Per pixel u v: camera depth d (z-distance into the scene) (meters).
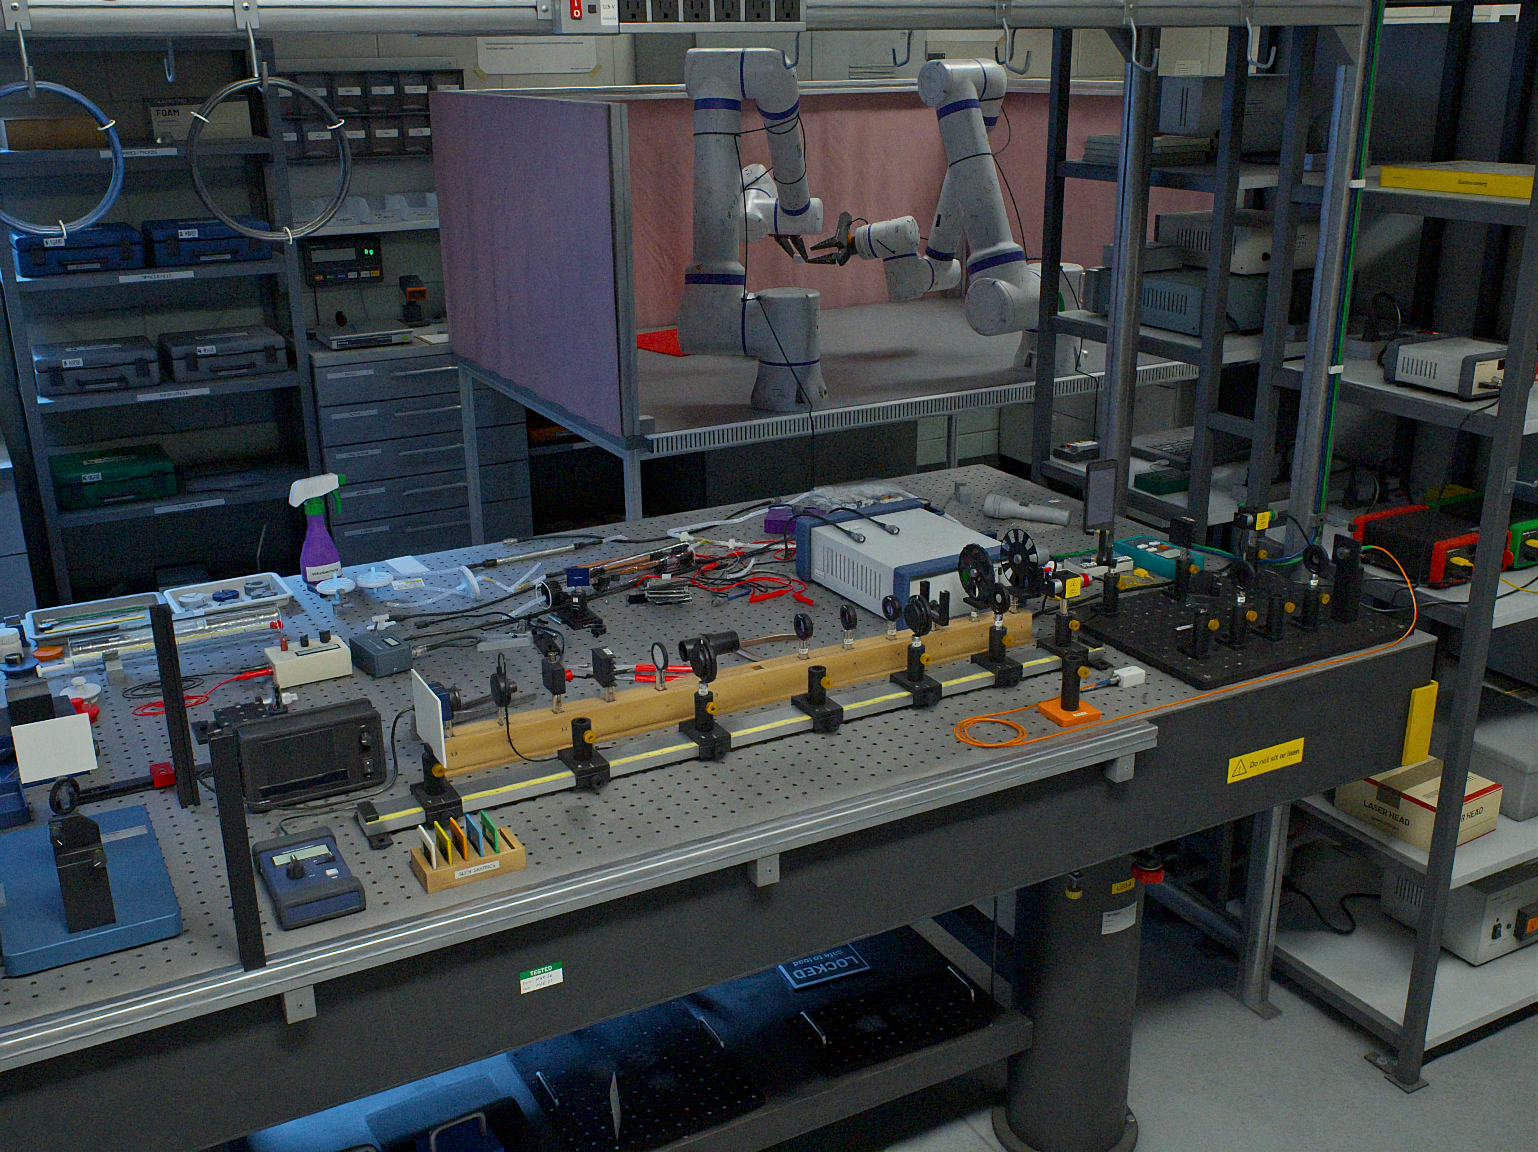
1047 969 2.450
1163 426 5.436
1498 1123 2.647
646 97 4.710
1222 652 2.275
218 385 4.509
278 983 1.555
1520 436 2.343
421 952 1.624
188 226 4.436
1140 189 2.880
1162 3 2.161
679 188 4.898
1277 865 2.866
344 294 5.050
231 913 1.648
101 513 4.458
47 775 1.744
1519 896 2.924
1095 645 2.263
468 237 4.355
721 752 1.966
